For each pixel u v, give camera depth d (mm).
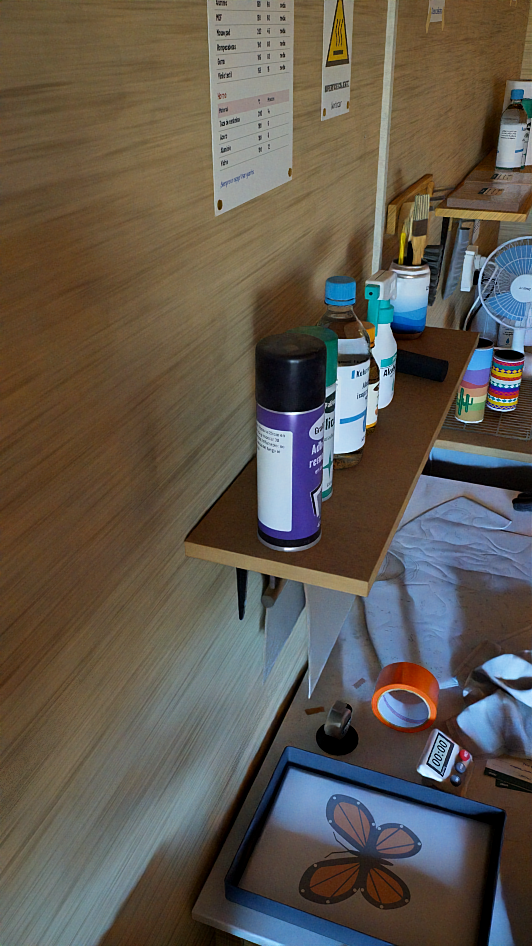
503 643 1410
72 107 507
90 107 525
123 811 770
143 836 830
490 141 2533
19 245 482
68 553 595
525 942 958
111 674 696
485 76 2180
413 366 1126
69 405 562
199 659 893
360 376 857
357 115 1101
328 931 955
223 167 724
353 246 1202
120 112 558
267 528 767
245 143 760
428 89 1511
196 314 729
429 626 1452
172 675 827
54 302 525
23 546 540
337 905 992
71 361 555
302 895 1003
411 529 1731
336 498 855
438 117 1650
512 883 1024
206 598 880
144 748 791
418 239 1208
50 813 638
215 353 785
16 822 592
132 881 823
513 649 1395
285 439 710
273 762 1193
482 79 2137
